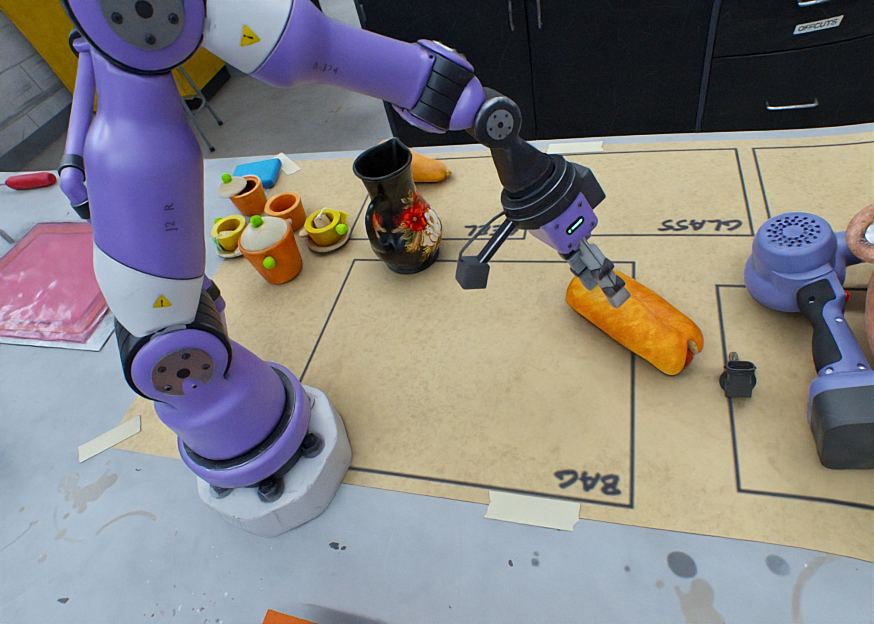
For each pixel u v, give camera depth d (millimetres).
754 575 422
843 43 1535
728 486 468
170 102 307
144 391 392
